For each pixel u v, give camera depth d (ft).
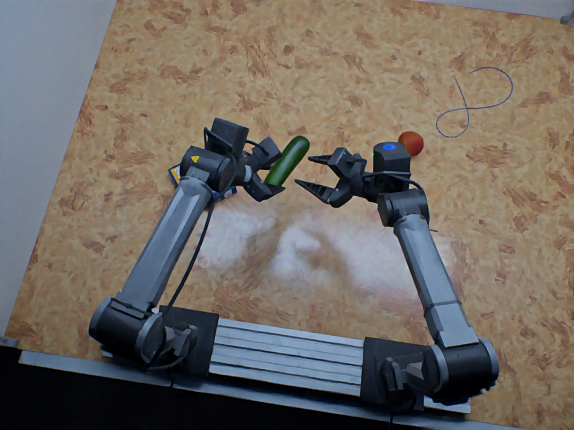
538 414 3.568
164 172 4.183
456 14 4.812
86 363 3.651
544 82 4.555
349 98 4.464
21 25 3.367
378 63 4.600
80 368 3.638
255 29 4.713
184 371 3.473
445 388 2.184
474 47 4.680
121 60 4.568
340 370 3.525
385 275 3.905
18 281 3.790
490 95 4.498
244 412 5.922
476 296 3.858
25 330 3.717
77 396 5.955
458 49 4.669
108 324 2.194
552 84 4.549
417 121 4.392
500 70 4.583
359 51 4.644
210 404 5.947
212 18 4.751
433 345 2.238
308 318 3.780
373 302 3.829
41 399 5.938
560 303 3.849
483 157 4.278
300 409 5.943
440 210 4.102
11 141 3.444
